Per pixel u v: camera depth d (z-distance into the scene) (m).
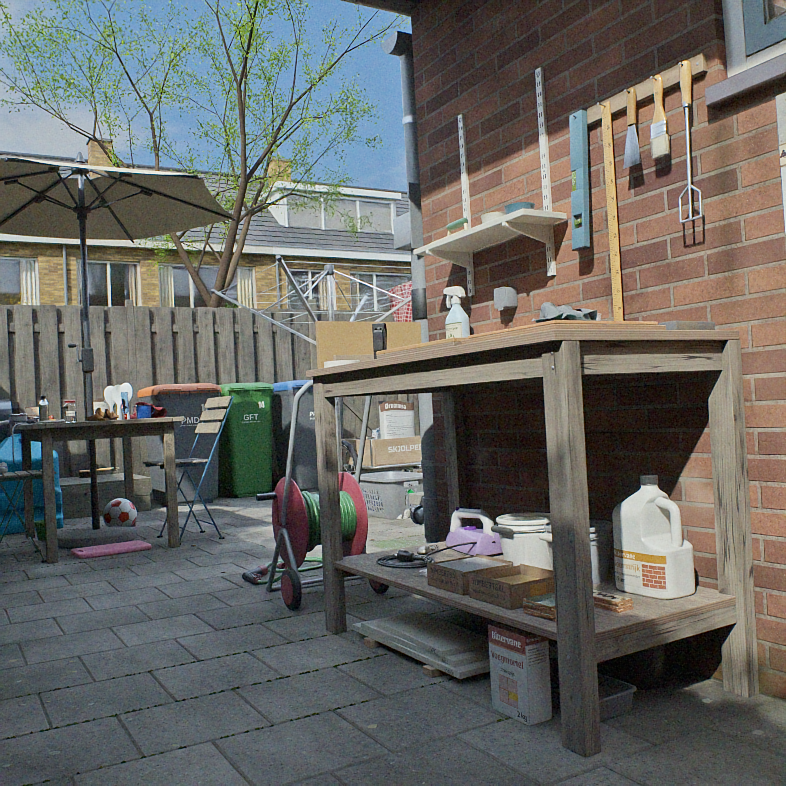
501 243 2.652
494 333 1.796
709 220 1.942
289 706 1.961
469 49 2.762
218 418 4.801
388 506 5.214
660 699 1.871
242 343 7.911
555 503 1.639
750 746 1.591
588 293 2.312
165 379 7.516
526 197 2.533
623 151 2.173
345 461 6.206
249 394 7.157
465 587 2.031
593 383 2.308
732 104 1.872
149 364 7.447
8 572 3.985
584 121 2.251
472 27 2.742
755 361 1.848
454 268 2.893
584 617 1.600
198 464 4.713
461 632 2.260
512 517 2.401
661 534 1.942
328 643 2.486
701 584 2.003
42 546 4.809
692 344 1.824
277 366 8.122
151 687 2.152
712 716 1.752
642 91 2.083
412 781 1.528
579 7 2.294
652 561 1.887
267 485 7.233
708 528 1.979
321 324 2.631
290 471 3.004
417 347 2.055
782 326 1.785
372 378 2.310
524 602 1.823
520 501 2.617
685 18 1.976
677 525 1.887
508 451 2.662
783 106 1.746
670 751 1.592
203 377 7.700
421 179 3.062
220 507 6.451
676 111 2.013
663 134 2.000
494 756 1.621
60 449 7.026
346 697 2.003
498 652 1.846
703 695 1.889
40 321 6.987
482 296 2.754
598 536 2.049
